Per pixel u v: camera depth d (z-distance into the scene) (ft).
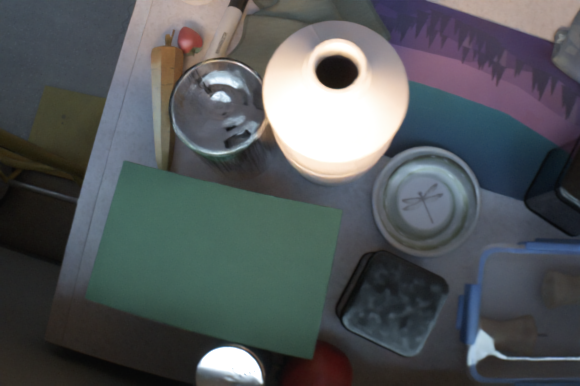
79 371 1.287
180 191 1.290
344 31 0.968
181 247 1.228
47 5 5.093
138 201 1.283
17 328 1.549
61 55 4.847
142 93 1.720
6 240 4.102
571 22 1.733
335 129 0.888
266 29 1.722
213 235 1.238
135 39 1.806
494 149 1.558
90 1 5.082
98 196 1.576
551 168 1.408
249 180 1.578
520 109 1.607
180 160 1.616
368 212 1.514
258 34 1.736
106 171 1.610
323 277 1.180
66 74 4.760
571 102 1.602
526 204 1.469
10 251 3.681
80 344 1.374
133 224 1.258
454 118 1.612
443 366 1.297
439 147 1.576
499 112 1.608
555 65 1.661
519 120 1.592
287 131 0.926
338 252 1.468
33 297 2.183
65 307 1.425
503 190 1.501
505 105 1.617
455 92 1.648
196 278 1.194
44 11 5.066
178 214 1.265
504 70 1.668
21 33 4.974
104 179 1.599
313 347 1.108
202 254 1.219
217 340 1.373
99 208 1.559
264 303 1.160
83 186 1.592
